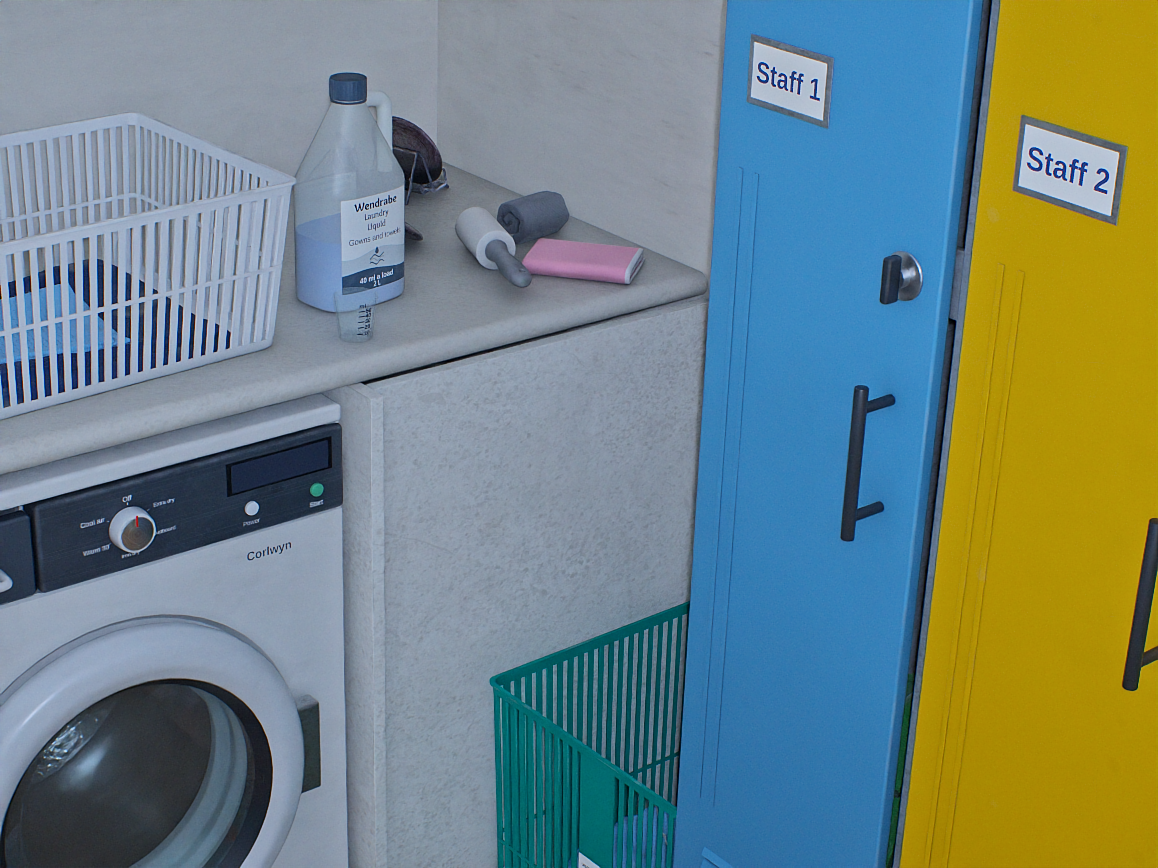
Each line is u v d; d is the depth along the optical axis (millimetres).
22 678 2213
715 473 1946
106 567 2215
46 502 2146
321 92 2894
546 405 2515
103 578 2226
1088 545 1603
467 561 2523
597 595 2689
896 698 1823
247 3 2771
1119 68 1474
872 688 1842
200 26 2739
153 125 2480
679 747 2835
